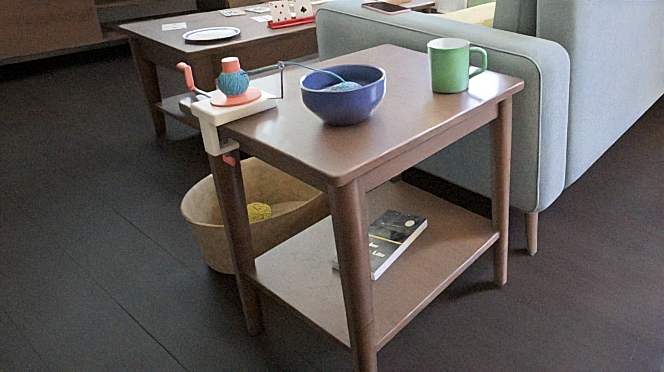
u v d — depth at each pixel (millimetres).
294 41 1703
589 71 1259
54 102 1927
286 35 1643
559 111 1139
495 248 1114
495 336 1014
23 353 919
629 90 1562
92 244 1200
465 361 956
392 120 802
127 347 943
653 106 2242
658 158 1778
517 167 1139
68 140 1659
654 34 1709
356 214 703
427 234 1069
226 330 991
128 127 1769
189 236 1246
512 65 1078
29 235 1217
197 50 1415
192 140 1707
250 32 1614
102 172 1492
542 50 1088
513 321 1053
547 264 1225
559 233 1342
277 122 771
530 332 1029
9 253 1156
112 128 1756
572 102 1223
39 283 1077
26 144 1620
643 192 1560
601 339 1023
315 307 866
